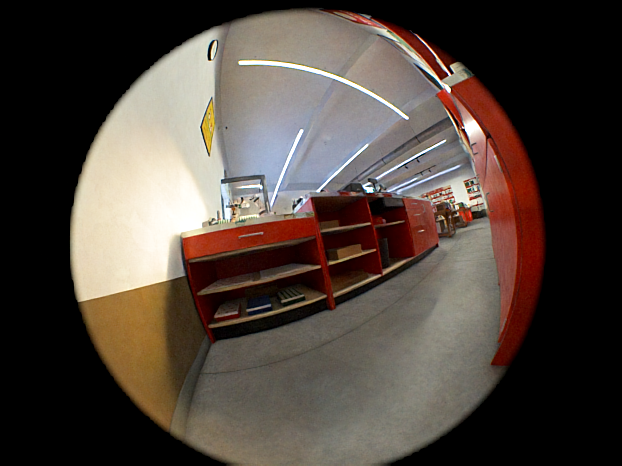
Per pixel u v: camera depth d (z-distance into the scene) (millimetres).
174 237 584
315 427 154
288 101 1914
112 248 134
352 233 1492
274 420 182
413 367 276
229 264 1281
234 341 686
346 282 1108
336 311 937
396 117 2236
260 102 1776
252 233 813
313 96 1858
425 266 1257
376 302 901
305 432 136
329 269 1537
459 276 702
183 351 340
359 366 391
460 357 177
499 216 210
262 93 1562
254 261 1378
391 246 1761
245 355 550
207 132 1098
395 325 572
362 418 156
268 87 1452
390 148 3975
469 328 259
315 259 1059
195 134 782
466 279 605
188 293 608
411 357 327
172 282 472
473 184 3938
